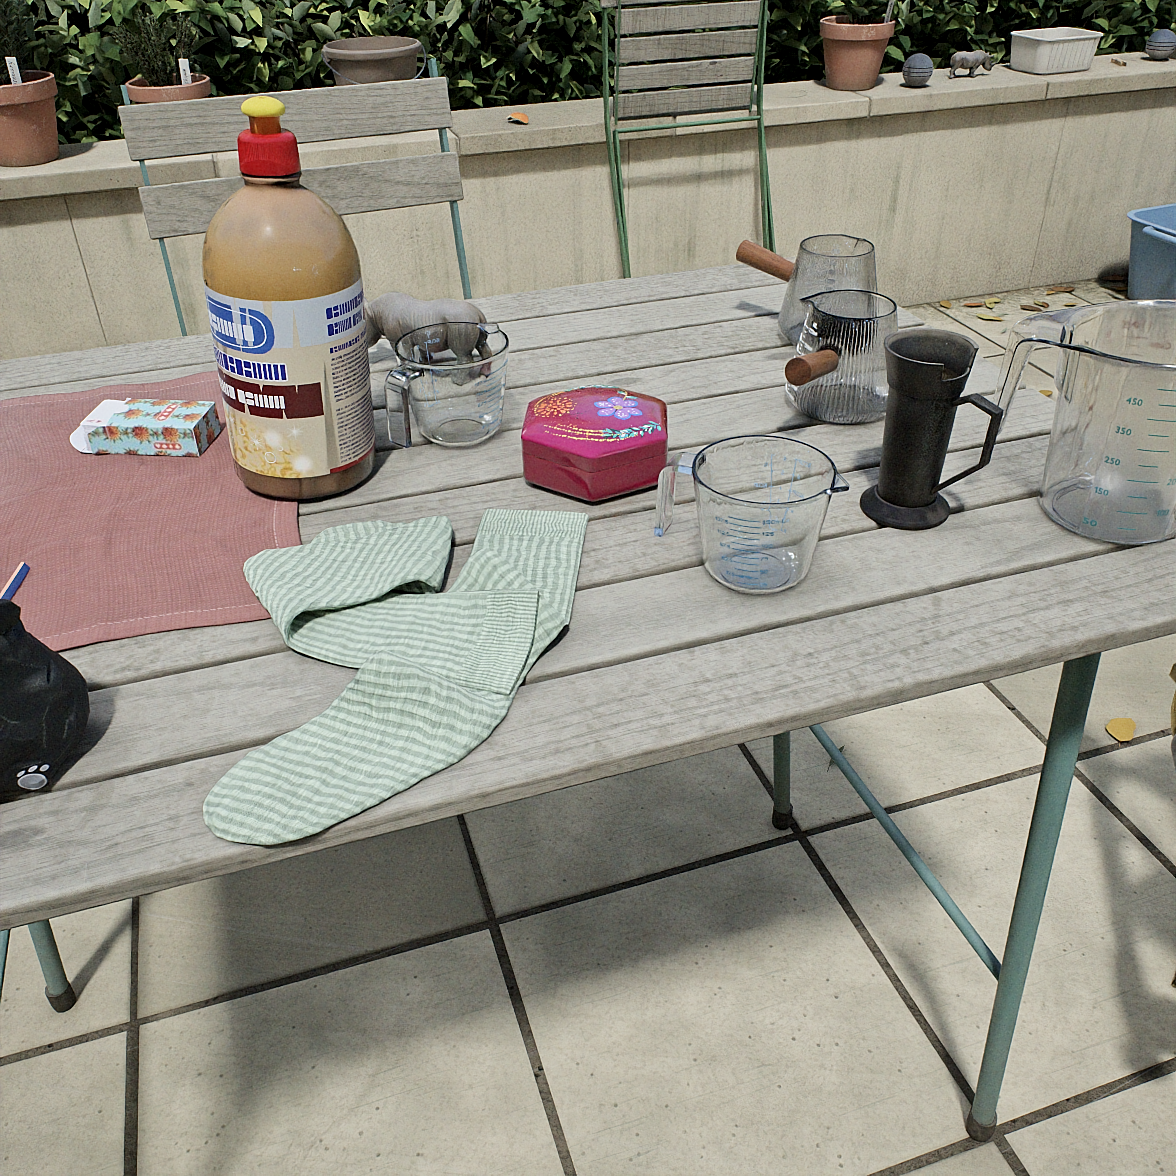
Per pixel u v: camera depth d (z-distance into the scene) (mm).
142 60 2115
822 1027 1155
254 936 1264
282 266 583
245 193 588
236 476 695
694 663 532
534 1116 1081
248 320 596
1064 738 724
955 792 1436
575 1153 1048
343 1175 1036
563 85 2687
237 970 1226
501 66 2780
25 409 786
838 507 653
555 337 886
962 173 2743
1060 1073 1107
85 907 429
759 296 956
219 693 520
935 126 2648
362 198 1356
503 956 1238
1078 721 713
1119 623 552
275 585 566
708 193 2554
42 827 450
